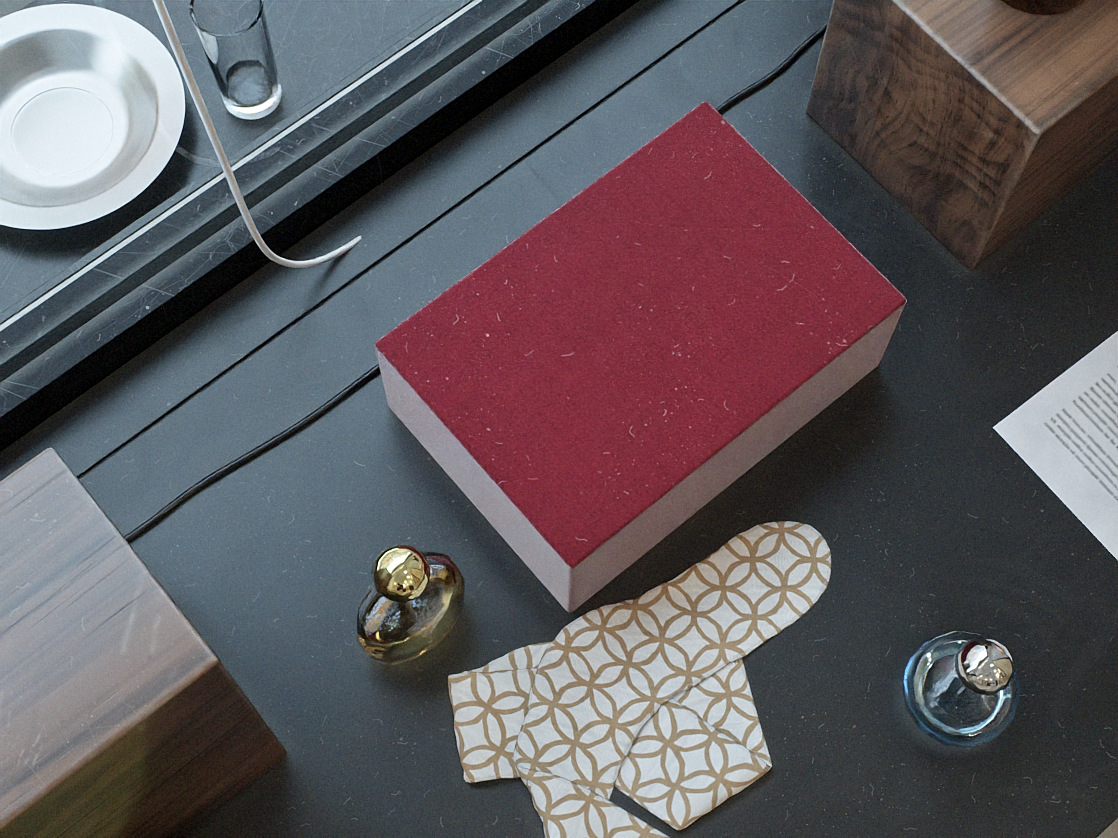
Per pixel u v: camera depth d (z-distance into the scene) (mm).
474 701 1049
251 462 1120
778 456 1123
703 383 1033
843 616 1084
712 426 1023
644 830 1033
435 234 1181
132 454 1122
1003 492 1115
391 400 1110
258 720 950
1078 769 1050
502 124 1213
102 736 815
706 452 1017
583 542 997
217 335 1153
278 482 1115
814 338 1045
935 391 1140
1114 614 1085
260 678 1068
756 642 1074
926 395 1139
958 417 1134
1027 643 1078
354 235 1180
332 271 1170
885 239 1181
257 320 1157
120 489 1113
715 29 1242
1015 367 1147
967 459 1123
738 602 1084
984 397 1139
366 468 1119
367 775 1047
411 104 1177
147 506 1109
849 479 1117
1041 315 1161
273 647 1075
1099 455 1124
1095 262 1175
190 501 1110
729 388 1032
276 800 1041
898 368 1146
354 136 1168
